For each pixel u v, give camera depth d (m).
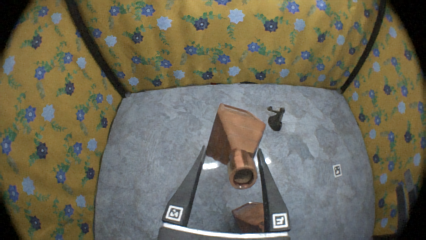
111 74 0.581
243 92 0.671
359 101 0.482
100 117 0.559
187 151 0.537
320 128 0.532
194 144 0.550
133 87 0.711
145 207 0.429
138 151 0.551
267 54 0.533
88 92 0.458
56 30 0.170
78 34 0.304
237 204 0.421
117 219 0.396
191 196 0.138
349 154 0.438
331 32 0.347
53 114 0.266
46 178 0.199
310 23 0.350
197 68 0.624
